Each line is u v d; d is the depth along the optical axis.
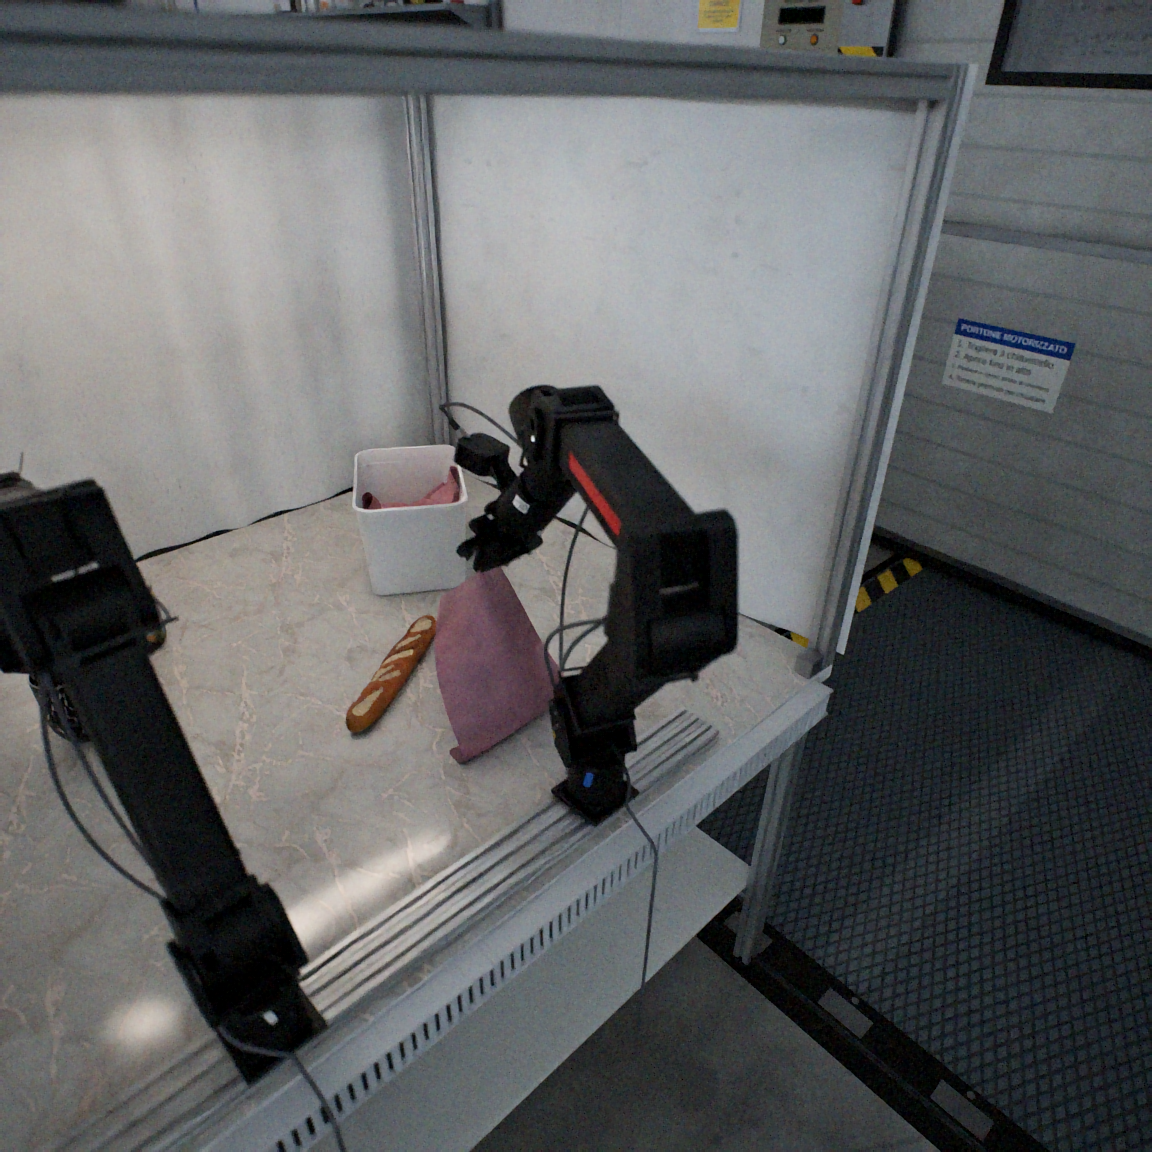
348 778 0.945
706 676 1.122
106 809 0.897
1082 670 2.324
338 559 1.364
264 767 0.957
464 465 0.871
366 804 0.913
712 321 1.117
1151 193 2.030
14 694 1.055
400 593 1.275
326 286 1.401
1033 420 2.373
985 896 1.668
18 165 1.043
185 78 0.337
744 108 0.968
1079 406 2.269
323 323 1.421
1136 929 1.610
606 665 0.706
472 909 0.778
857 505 1.001
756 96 0.584
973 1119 1.305
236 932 0.607
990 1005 1.470
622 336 1.227
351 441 1.561
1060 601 2.497
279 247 1.307
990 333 2.374
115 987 0.724
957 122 0.812
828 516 1.096
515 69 0.449
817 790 1.910
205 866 0.599
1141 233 2.074
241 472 1.413
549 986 1.243
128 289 1.182
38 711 1.029
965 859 1.747
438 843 0.869
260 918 0.618
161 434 1.297
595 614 1.243
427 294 1.490
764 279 1.022
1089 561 2.394
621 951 1.296
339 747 0.988
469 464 0.867
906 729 2.096
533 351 1.384
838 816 1.843
